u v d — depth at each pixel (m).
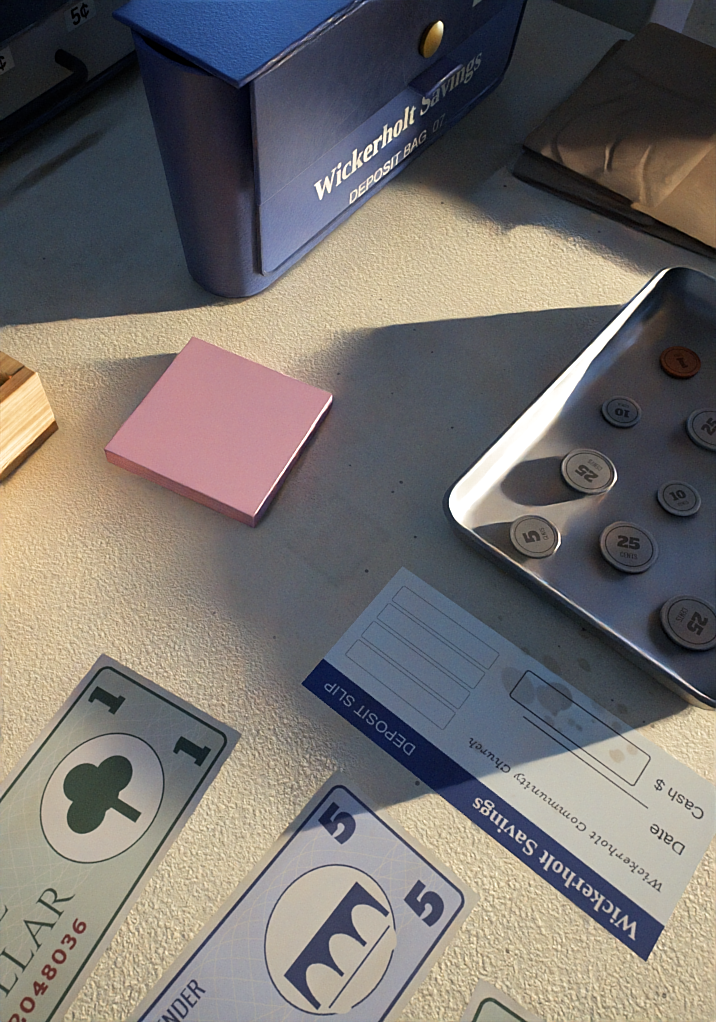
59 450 0.418
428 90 0.444
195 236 0.436
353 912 0.319
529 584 0.375
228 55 0.355
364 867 0.326
